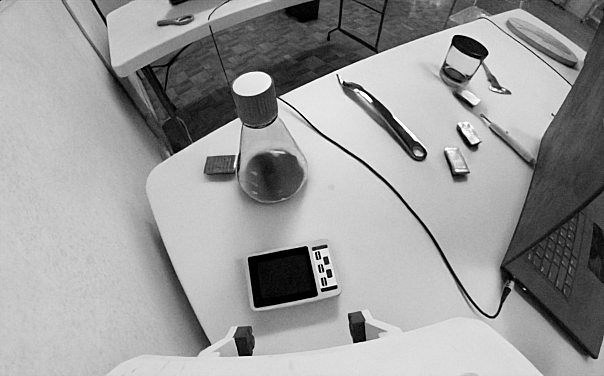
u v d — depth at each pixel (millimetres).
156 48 584
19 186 136
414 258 281
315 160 355
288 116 400
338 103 411
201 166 360
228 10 648
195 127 1384
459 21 1321
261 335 249
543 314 225
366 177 338
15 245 110
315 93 425
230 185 341
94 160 308
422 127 380
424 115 394
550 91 445
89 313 147
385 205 317
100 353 131
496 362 63
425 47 508
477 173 334
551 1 3353
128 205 353
